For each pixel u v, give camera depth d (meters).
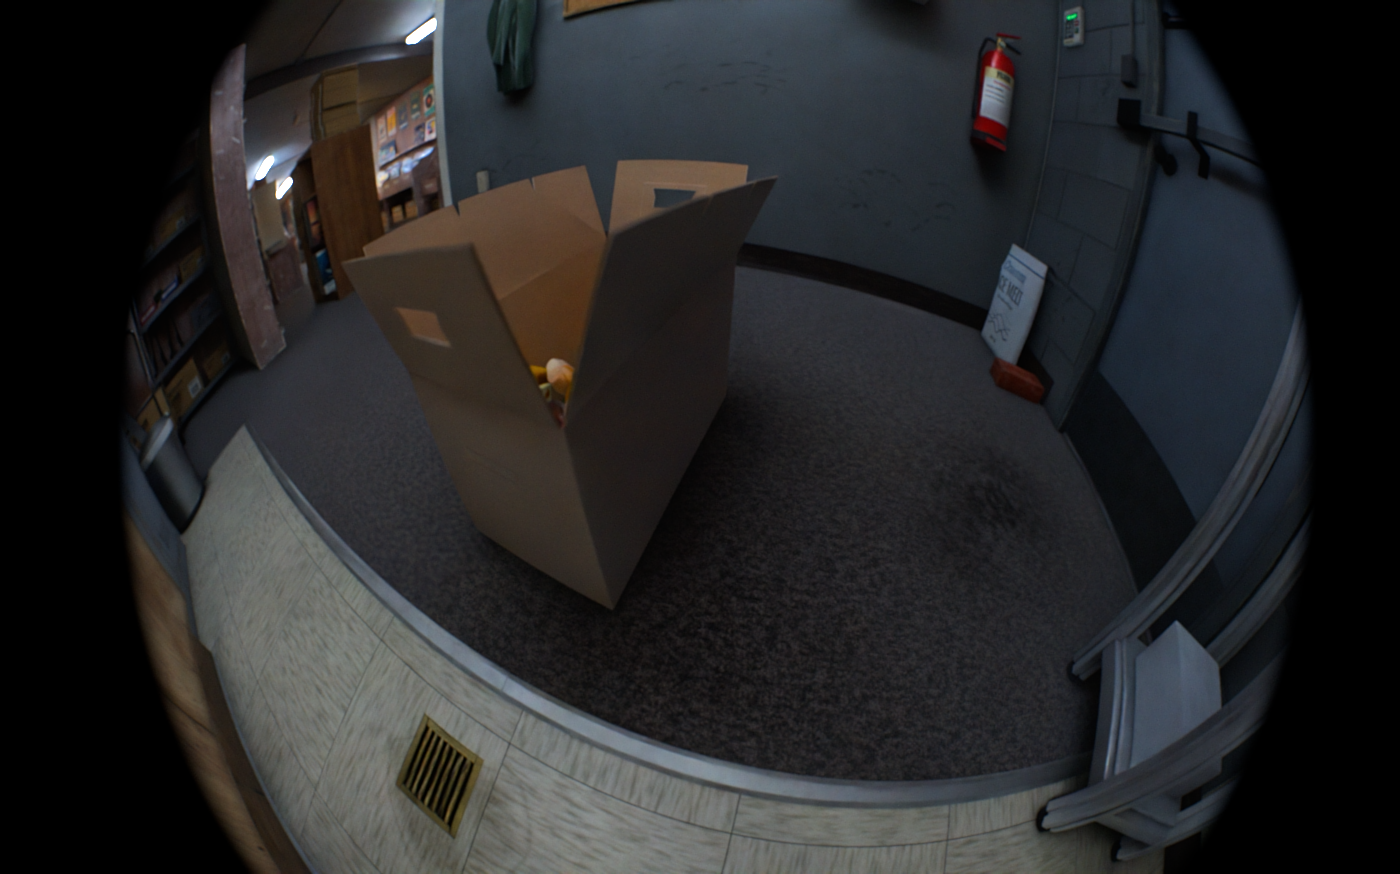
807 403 0.901
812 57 1.001
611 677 0.447
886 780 0.351
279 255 1.928
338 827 0.156
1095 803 0.158
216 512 0.378
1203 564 0.163
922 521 0.662
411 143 3.522
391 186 3.423
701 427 0.751
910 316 1.412
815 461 0.763
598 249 0.736
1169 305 0.403
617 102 1.255
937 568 0.587
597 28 1.029
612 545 0.467
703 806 0.338
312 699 0.271
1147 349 0.514
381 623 0.417
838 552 0.612
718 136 1.293
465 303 0.216
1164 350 0.443
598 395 0.357
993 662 0.451
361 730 0.285
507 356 0.250
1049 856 0.190
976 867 0.229
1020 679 0.420
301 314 1.597
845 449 0.794
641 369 0.435
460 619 0.463
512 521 0.480
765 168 1.338
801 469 0.744
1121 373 0.635
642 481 0.520
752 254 1.578
